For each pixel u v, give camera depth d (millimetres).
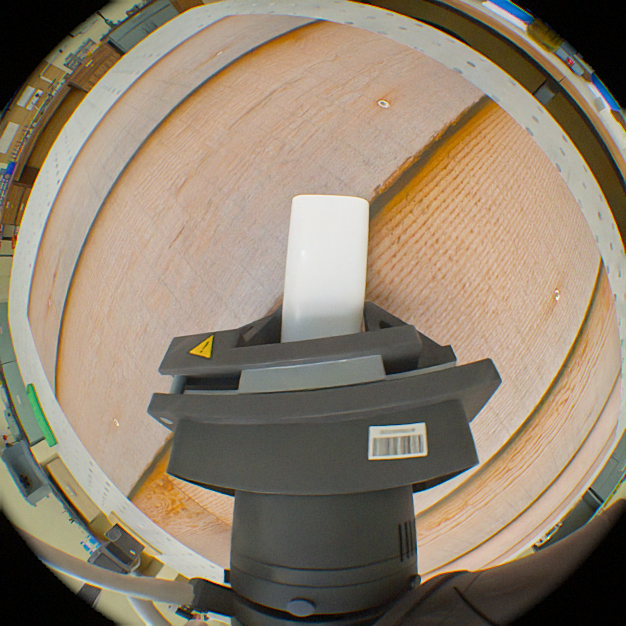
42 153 571
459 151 125
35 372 230
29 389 223
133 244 159
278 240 146
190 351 74
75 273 174
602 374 113
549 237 120
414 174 132
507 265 129
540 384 131
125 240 160
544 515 132
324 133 136
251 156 143
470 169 126
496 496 142
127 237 159
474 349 137
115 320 167
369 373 59
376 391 52
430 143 128
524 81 227
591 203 100
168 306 158
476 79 109
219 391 69
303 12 115
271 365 66
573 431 124
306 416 50
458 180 128
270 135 140
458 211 131
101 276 167
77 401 194
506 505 141
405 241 137
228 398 58
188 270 154
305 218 104
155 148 150
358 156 135
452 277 136
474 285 134
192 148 147
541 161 111
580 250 113
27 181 498
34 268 199
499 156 120
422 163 131
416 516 153
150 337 163
